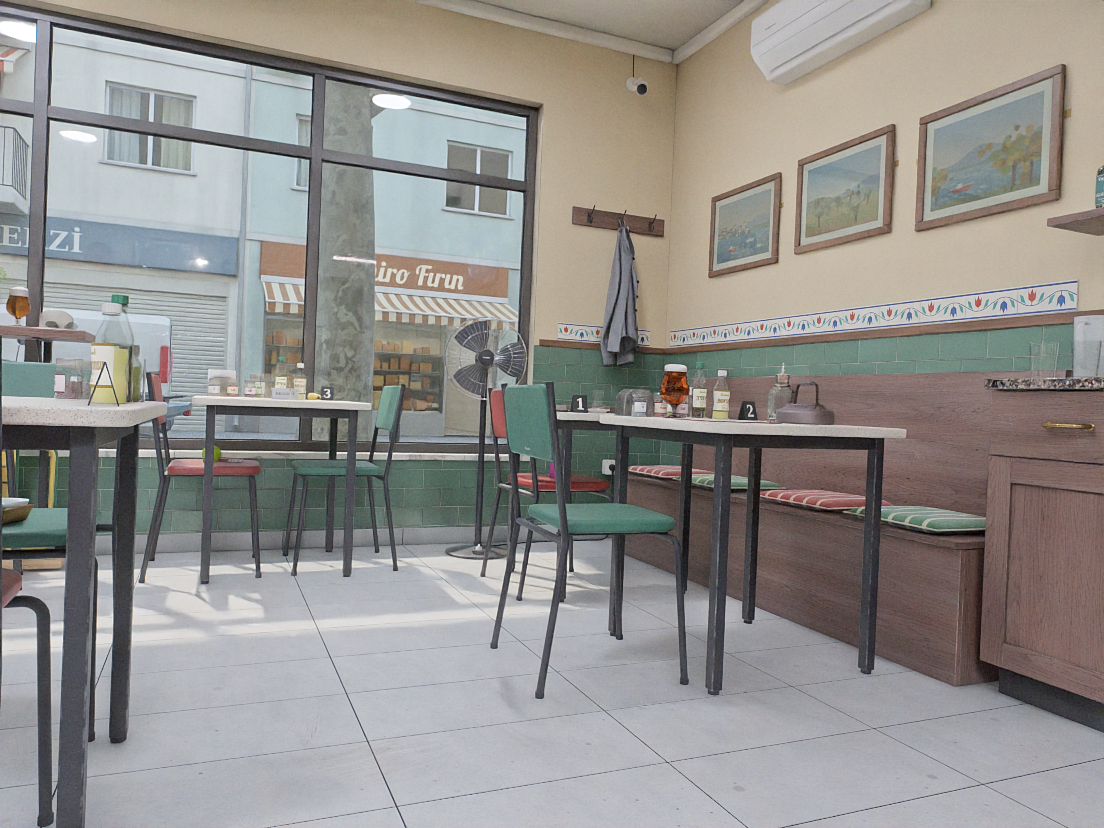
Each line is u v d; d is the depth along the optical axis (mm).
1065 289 2524
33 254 3550
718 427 2090
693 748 1815
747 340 4020
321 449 4060
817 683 2286
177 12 3682
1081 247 2487
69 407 1141
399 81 4172
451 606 2968
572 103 4479
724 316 4214
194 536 3759
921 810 1571
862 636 2393
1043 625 2105
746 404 2887
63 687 1190
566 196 4478
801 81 3718
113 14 3580
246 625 2621
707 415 4194
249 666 2233
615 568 2621
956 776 1727
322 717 1902
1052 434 2092
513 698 2074
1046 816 1569
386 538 4118
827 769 1735
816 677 2338
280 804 1493
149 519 3685
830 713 2061
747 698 2144
